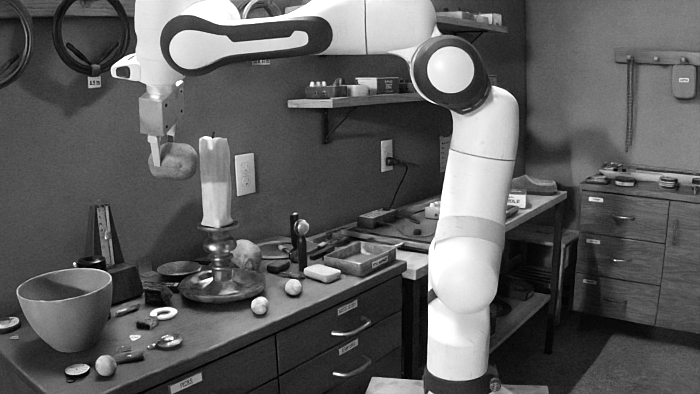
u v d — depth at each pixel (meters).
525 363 2.610
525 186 2.490
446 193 0.963
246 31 0.856
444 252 0.927
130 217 1.422
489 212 0.927
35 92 1.191
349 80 2.022
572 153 3.141
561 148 3.178
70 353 1.010
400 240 1.756
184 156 1.078
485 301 0.895
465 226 0.921
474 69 0.843
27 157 1.195
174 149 1.080
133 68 0.981
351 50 0.925
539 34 3.134
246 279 1.361
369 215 1.900
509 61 3.033
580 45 2.997
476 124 0.912
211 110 1.583
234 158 1.666
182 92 1.078
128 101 1.381
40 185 1.226
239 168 1.678
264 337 1.155
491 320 2.198
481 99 0.900
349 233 1.871
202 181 1.243
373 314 1.451
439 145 2.537
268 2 1.545
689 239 2.424
